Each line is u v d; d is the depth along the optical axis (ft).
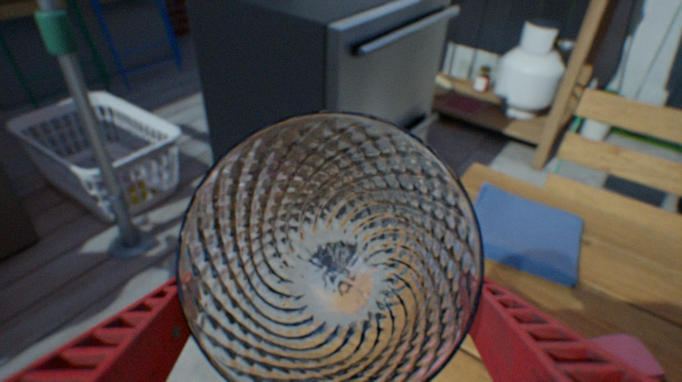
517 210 2.127
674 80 7.167
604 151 2.701
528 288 1.798
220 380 3.967
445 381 1.460
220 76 4.501
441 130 7.846
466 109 7.583
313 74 3.737
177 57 9.098
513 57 7.078
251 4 3.779
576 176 6.878
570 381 0.251
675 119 2.530
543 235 1.999
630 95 7.613
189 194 6.053
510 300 0.369
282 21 3.663
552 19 7.731
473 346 1.570
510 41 8.298
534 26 7.129
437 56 4.995
